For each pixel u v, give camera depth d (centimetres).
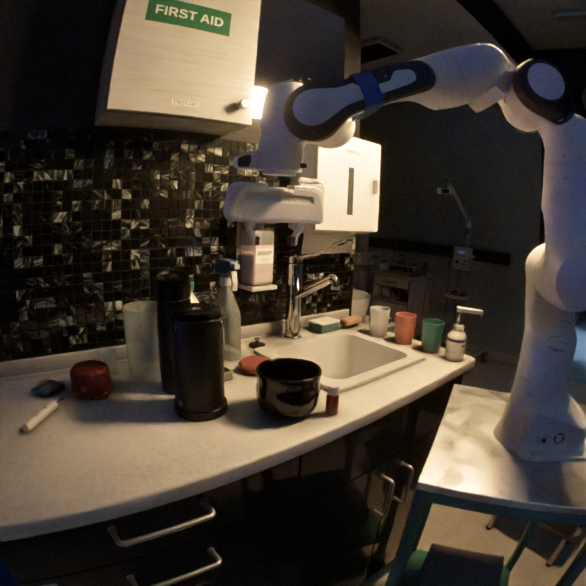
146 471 49.2
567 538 93.5
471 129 332.4
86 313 83.9
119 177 82.9
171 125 83.7
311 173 107.1
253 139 104.6
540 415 56.4
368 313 469.7
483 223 339.8
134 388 75.9
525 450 57.7
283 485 64.9
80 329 83.3
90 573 41.9
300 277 112.9
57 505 37.7
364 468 80.9
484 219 338.3
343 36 116.7
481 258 342.0
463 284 327.1
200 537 54.8
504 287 329.6
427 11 185.2
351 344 118.9
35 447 48.9
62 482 42.6
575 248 47.8
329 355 117.6
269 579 68.7
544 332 57.3
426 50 246.3
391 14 197.7
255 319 116.5
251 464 55.0
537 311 60.8
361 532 88.4
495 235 331.3
